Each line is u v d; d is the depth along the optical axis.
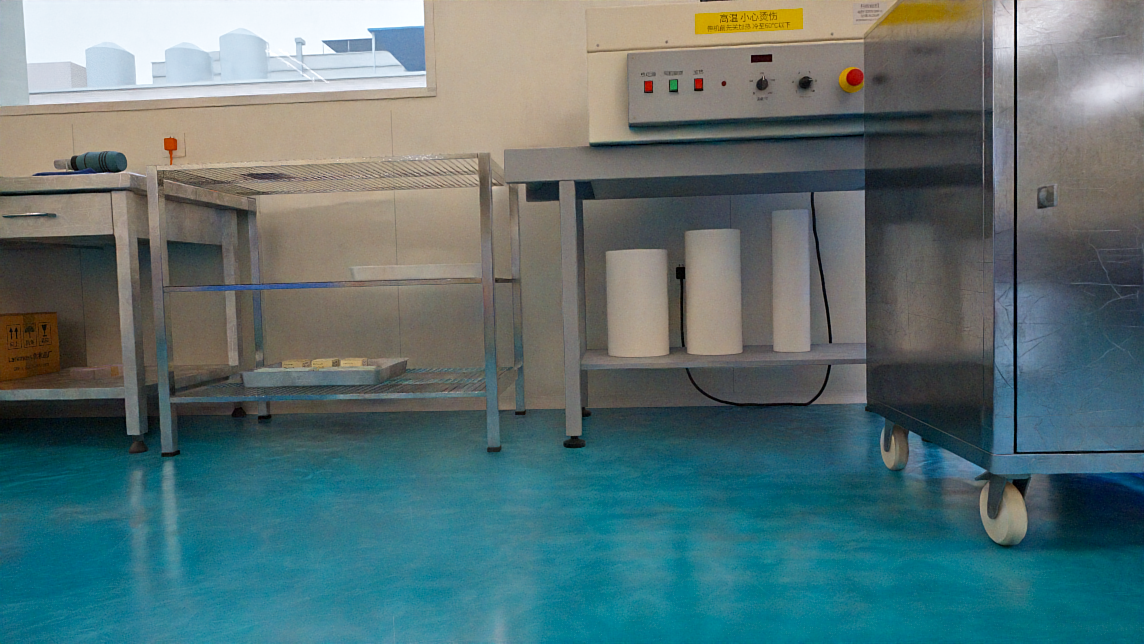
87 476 1.777
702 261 2.080
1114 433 1.082
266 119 2.593
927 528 1.251
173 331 2.653
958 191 1.184
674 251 2.529
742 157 1.873
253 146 2.600
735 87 1.782
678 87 1.790
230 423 2.436
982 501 1.206
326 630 0.941
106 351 2.672
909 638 0.877
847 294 2.501
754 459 1.757
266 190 2.477
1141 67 1.054
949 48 1.203
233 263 2.537
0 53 2.811
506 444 1.998
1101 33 1.055
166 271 1.958
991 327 1.091
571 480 1.617
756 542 1.208
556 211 2.547
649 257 2.076
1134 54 1.054
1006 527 1.133
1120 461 1.084
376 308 2.603
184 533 1.336
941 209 1.248
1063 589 0.999
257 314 2.476
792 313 2.090
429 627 0.941
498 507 1.437
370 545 1.246
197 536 1.317
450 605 1.004
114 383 2.112
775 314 2.126
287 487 1.627
